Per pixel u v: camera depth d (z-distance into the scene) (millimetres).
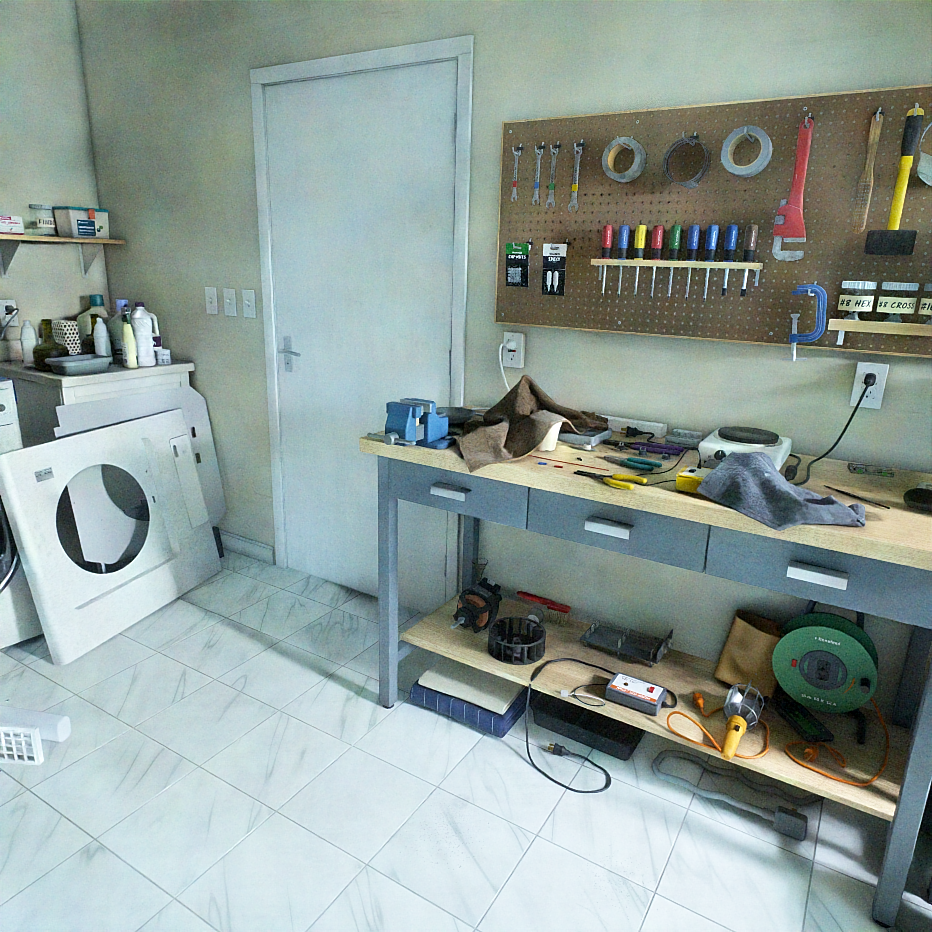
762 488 1489
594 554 2366
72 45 3135
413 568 2815
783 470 1777
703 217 1924
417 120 2352
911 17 1620
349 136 2510
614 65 1982
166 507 2905
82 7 3095
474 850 1717
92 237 3211
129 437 2740
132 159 3149
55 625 2392
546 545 2458
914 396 1782
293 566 3200
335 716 2200
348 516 2942
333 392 2829
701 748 1808
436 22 2236
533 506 1776
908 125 1586
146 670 2413
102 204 3334
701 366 2042
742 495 1480
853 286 1701
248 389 3089
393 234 2505
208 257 3033
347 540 2978
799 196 1755
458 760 2023
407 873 1648
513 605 2508
